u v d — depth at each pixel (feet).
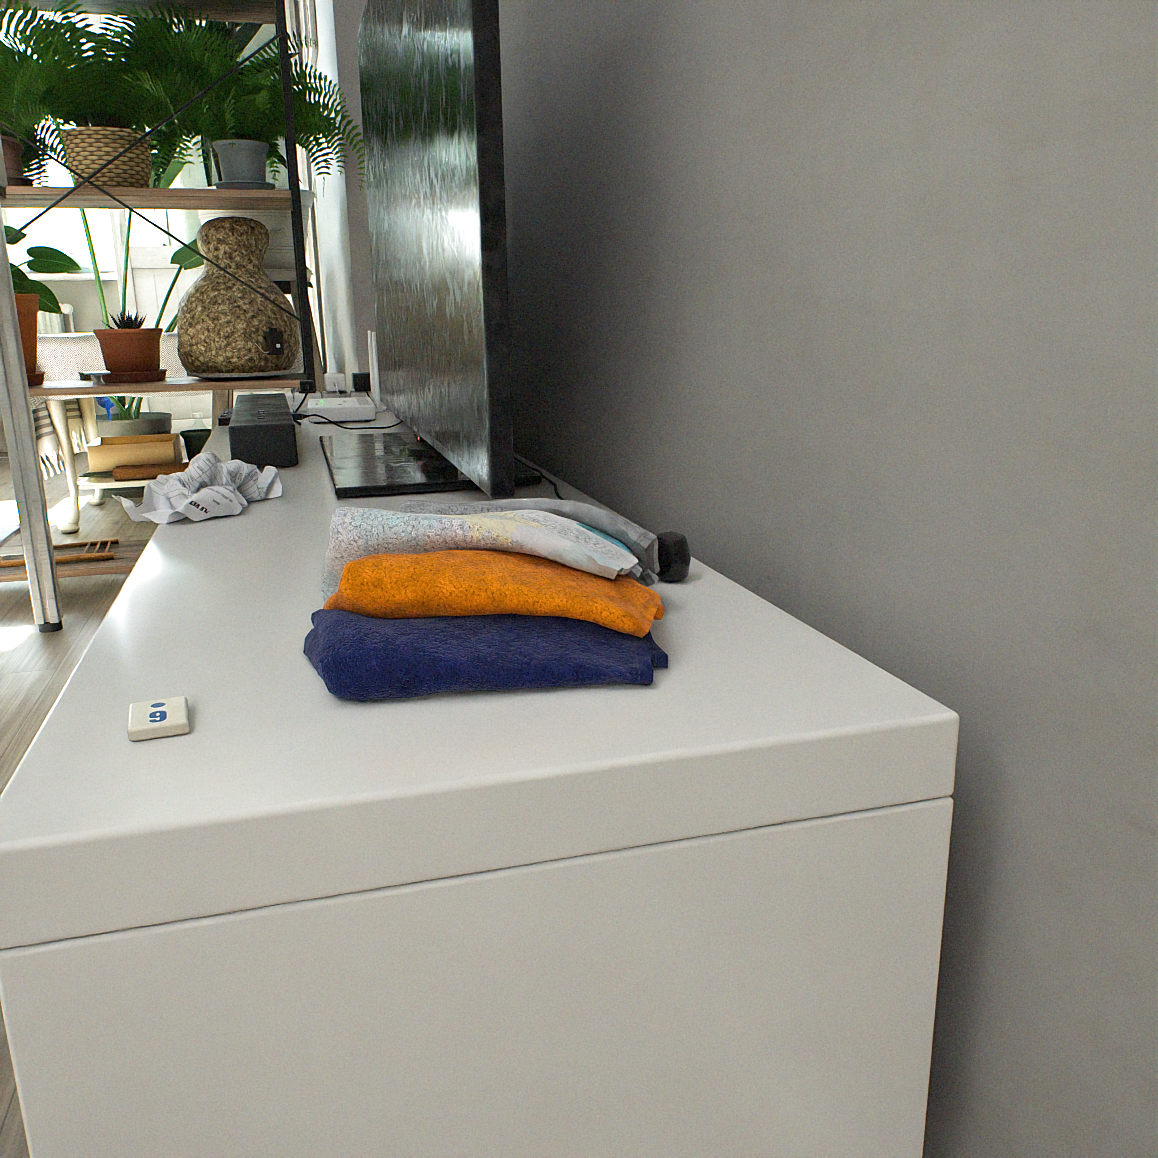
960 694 1.841
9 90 7.413
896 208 1.903
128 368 8.072
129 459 11.196
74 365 10.065
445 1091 1.580
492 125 2.673
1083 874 1.580
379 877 1.460
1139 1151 1.516
